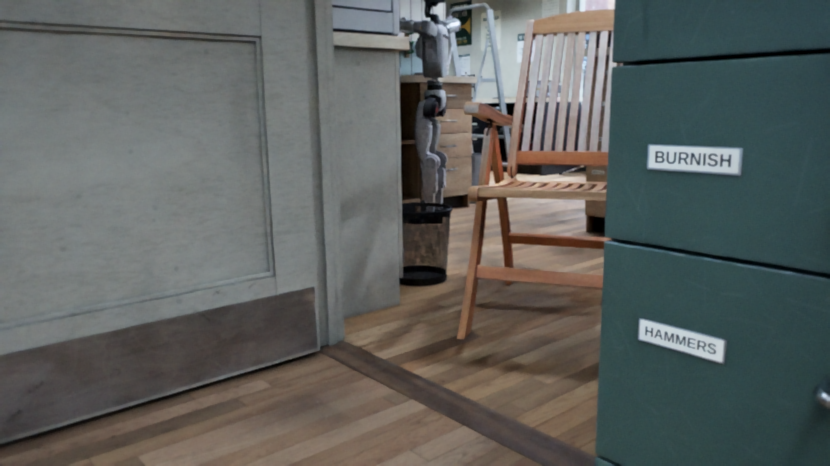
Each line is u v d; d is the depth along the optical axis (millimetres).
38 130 1300
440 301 2292
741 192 468
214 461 1271
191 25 1456
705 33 472
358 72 2018
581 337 1917
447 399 1520
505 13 7133
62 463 1270
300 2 1623
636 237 538
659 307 531
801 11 423
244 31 1539
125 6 1362
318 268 1826
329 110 1777
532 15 6860
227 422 1428
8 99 1260
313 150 1762
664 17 494
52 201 1335
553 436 1348
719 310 493
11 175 1281
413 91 3984
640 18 509
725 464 506
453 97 4138
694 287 506
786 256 451
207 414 1467
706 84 477
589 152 2178
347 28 1993
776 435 473
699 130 485
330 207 1809
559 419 1421
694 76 483
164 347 1518
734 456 500
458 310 2186
